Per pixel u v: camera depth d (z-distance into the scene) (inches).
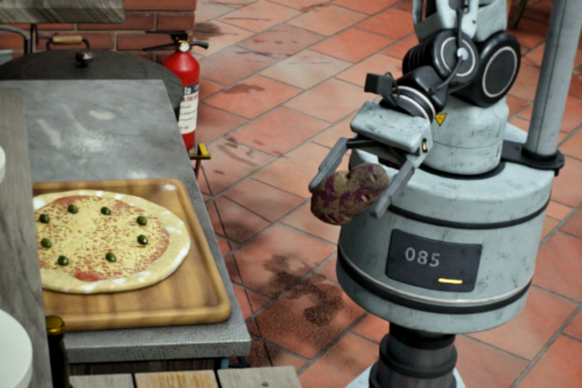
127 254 72.29
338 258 85.88
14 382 30.90
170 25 162.45
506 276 81.18
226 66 190.39
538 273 145.20
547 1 234.88
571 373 127.86
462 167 79.03
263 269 140.03
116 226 74.92
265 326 130.17
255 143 167.94
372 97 185.50
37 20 55.04
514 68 78.19
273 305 133.81
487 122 78.02
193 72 158.63
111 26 160.65
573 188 165.71
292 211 152.71
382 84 57.54
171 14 161.80
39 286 42.19
